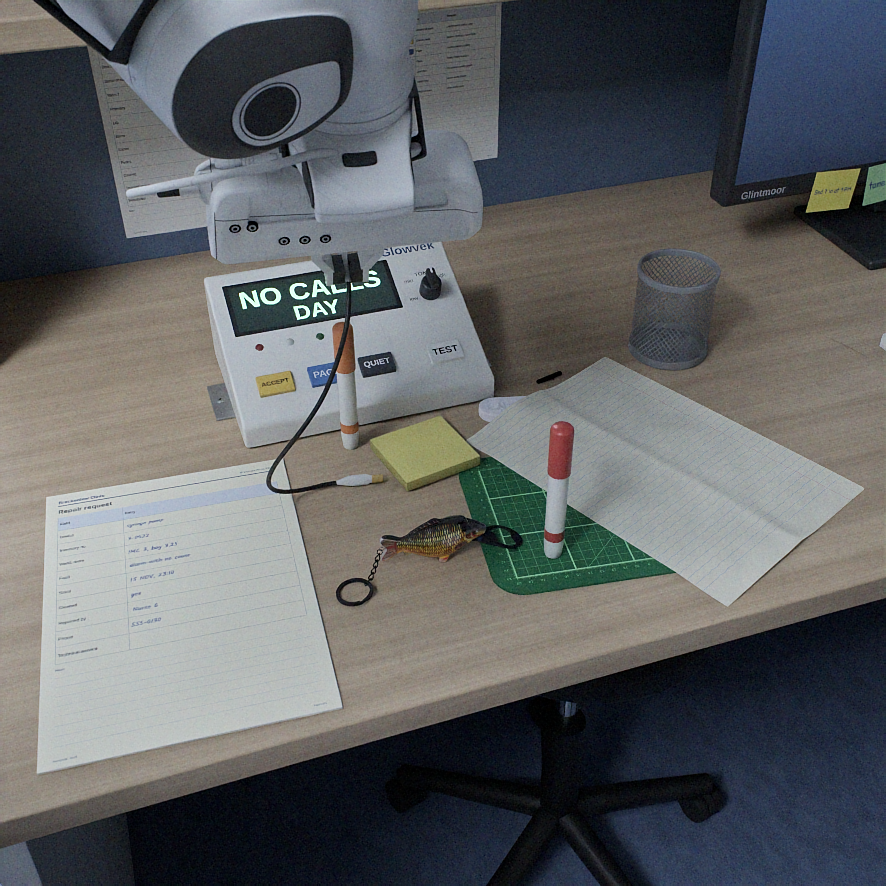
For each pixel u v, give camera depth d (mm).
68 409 1084
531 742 1671
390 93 679
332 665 821
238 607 868
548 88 1369
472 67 1320
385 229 803
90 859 1093
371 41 634
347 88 637
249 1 579
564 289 1265
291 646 836
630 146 1457
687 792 1516
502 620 859
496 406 1068
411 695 801
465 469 1000
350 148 688
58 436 1049
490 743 1670
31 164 1219
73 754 760
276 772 1632
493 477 994
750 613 865
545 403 1074
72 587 887
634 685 1076
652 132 1456
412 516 956
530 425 1051
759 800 1591
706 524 942
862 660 1797
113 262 1316
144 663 824
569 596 879
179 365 1145
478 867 1510
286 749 775
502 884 1390
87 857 1074
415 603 874
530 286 1271
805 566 905
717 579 891
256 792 1605
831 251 1333
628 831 1552
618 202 1443
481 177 1411
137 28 589
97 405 1089
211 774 764
